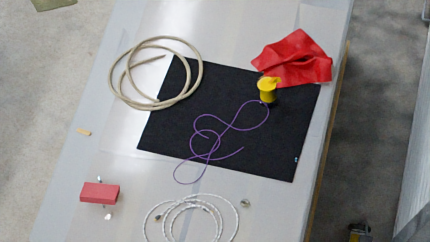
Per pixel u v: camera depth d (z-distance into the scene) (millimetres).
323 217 2620
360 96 2812
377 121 2770
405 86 2829
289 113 2063
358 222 2613
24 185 2666
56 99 2803
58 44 2898
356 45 2901
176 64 2124
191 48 2141
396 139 2741
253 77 2108
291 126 2047
